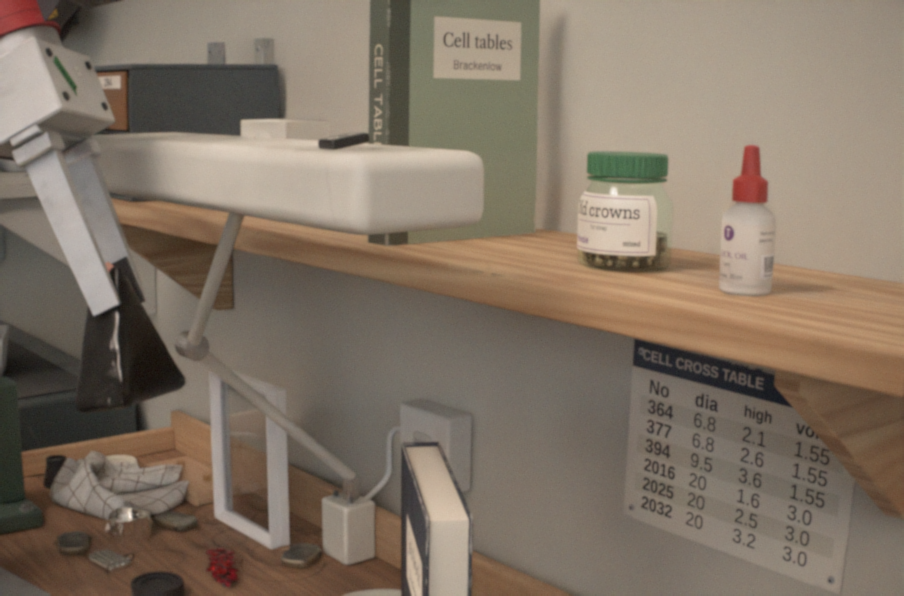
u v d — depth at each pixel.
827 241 0.769
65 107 0.686
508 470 1.047
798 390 0.607
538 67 0.920
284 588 1.083
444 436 1.065
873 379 0.531
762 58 0.792
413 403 1.108
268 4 1.279
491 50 0.886
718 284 0.704
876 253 0.740
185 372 1.530
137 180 0.786
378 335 1.179
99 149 0.754
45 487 1.332
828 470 0.784
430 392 1.123
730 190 0.827
